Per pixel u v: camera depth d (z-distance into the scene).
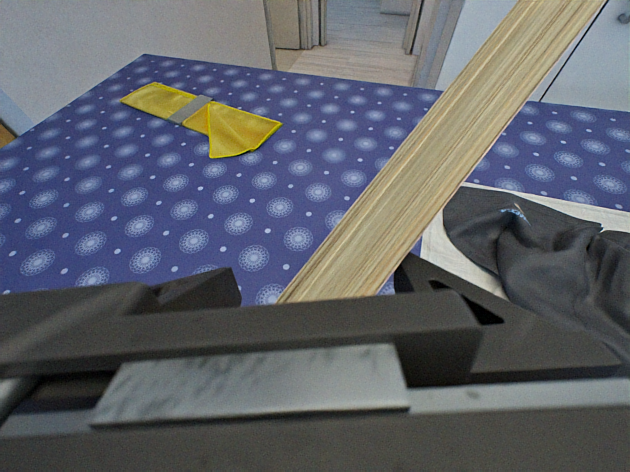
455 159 0.086
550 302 0.313
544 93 0.728
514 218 0.374
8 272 0.398
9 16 0.745
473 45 0.690
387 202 0.086
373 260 0.083
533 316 0.065
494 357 0.058
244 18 1.698
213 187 0.483
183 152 0.542
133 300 0.050
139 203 0.467
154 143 0.562
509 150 0.511
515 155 0.502
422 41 2.590
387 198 0.086
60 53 0.867
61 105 0.901
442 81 0.773
